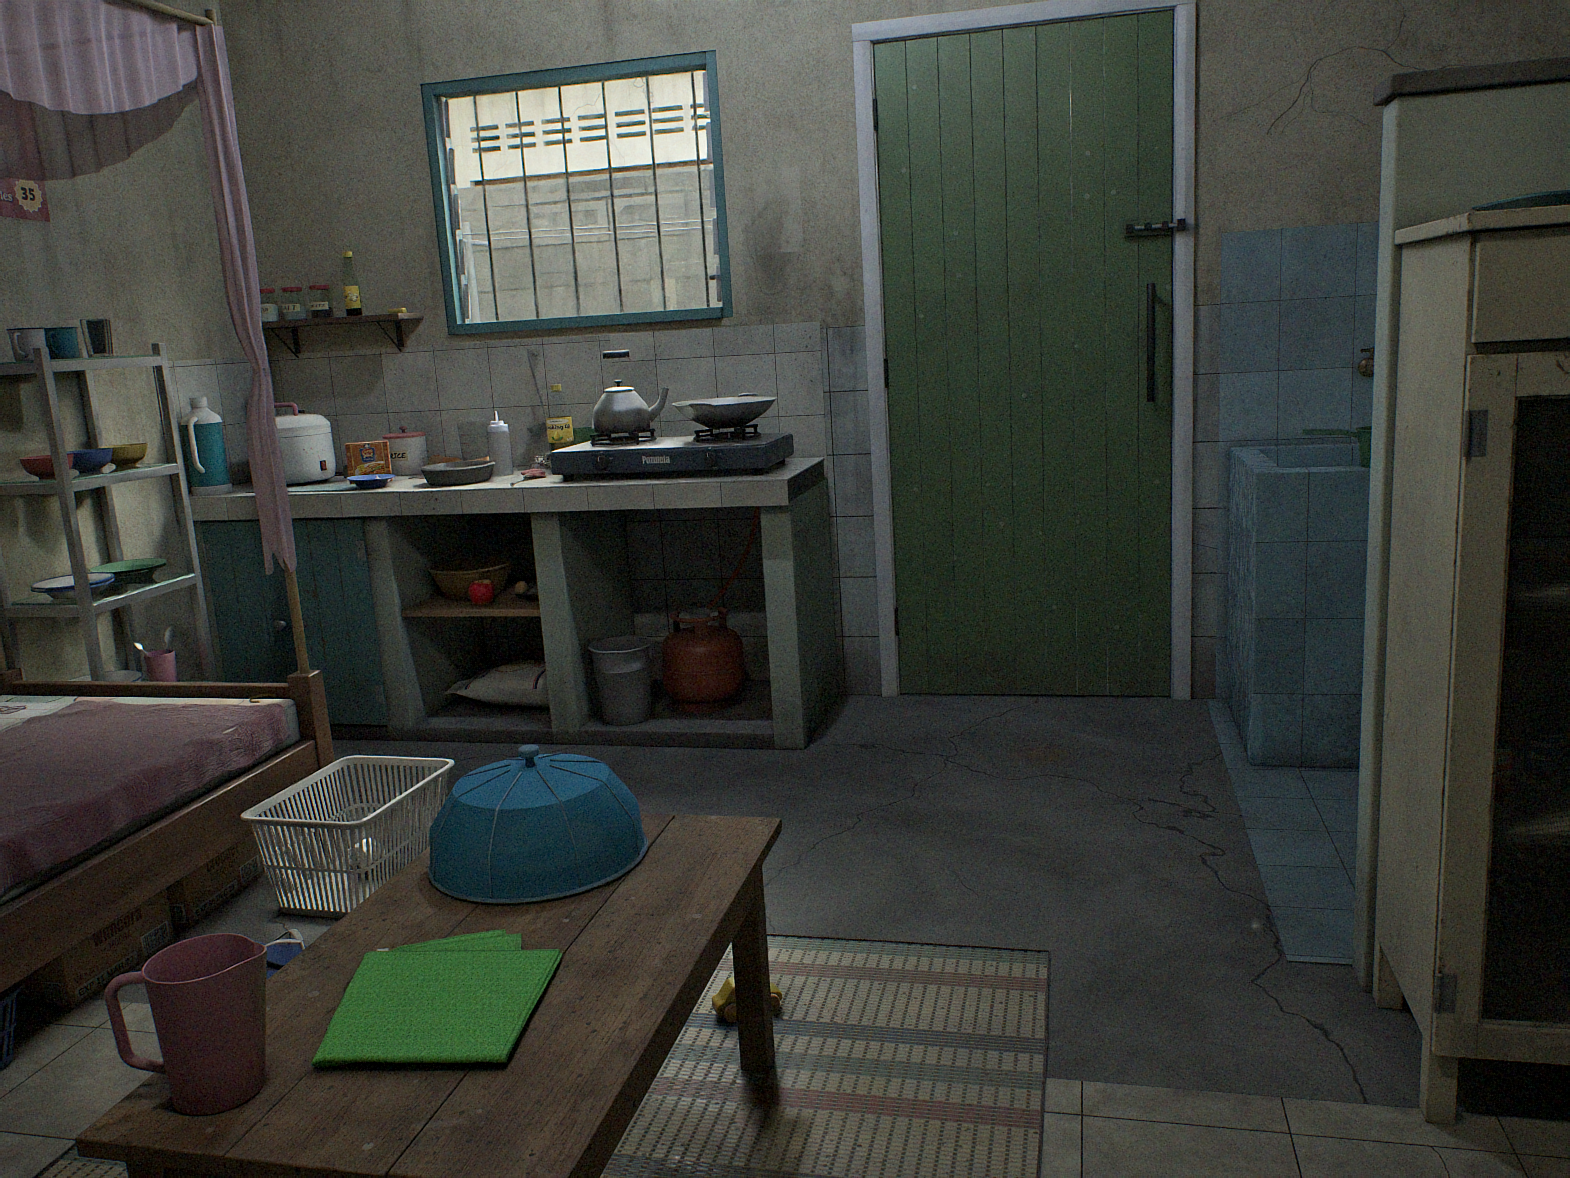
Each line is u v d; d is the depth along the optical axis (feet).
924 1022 7.227
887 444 12.989
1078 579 12.834
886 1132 6.268
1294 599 10.471
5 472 10.904
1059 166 12.041
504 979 5.108
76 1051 7.468
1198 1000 7.284
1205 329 12.042
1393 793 6.665
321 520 12.604
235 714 9.546
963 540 13.024
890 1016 7.310
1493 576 5.448
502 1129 4.218
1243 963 7.660
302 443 13.118
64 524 10.418
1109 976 7.604
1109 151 11.910
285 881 9.710
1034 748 11.650
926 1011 7.322
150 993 4.313
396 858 9.816
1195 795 10.310
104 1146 4.292
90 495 11.832
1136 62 11.694
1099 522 12.664
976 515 12.937
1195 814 9.928
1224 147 11.666
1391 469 6.618
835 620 13.524
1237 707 11.757
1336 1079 6.475
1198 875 8.870
